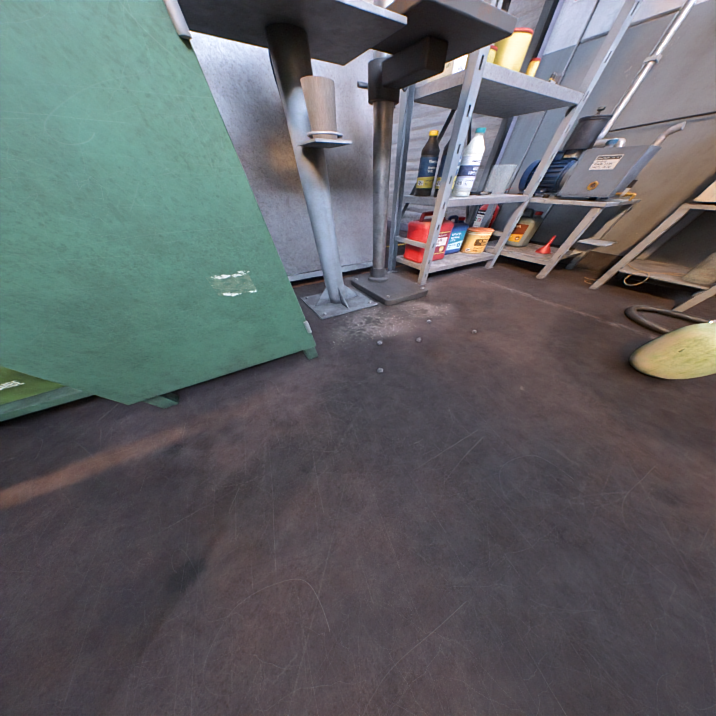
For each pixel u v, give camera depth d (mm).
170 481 441
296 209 890
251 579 333
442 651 283
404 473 454
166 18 187
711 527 384
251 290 416
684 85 915
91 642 288
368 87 620
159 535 374
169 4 180
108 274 297
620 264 1073
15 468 460
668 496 421
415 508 405
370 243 1193
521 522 389
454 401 601
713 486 435
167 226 289
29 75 178
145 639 290
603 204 968
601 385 648
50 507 406
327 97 437
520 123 1366
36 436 517
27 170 210
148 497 419
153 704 254
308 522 389
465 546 364
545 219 1518
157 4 181
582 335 855
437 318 957
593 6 981
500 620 303
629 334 861
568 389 635
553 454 485
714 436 520
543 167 1009
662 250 1187
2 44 165
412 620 303
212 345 470
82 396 483
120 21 179
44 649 284
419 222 1095
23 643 287
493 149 1122
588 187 997
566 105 848
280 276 423
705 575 337
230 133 649
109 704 254
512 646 286
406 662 276
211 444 502
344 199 951
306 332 586
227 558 352
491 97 766
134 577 335
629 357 750
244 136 667
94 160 223
